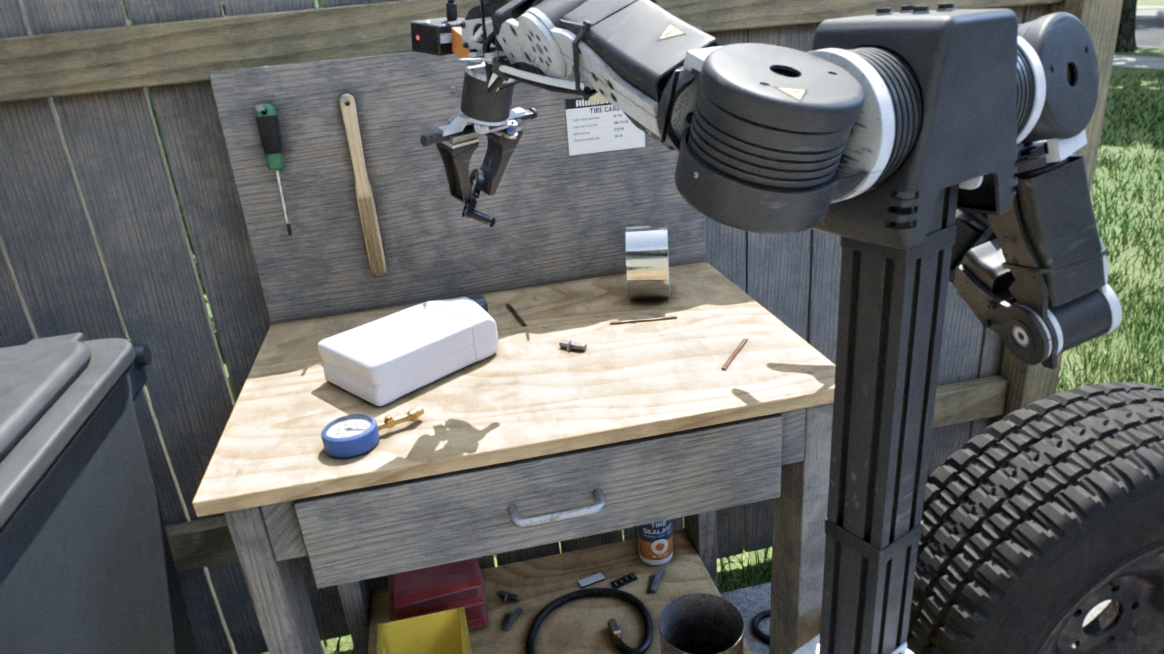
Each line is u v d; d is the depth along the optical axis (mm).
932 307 618
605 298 1257
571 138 1260
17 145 1211
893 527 689
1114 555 961
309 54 1215
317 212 1221
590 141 1268
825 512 1008
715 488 931
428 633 1266
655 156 1302
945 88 504
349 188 1218
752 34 1391
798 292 1607
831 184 482
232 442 910
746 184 467
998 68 533
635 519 923
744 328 1101
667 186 1326
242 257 1348
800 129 441
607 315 1188
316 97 1159
